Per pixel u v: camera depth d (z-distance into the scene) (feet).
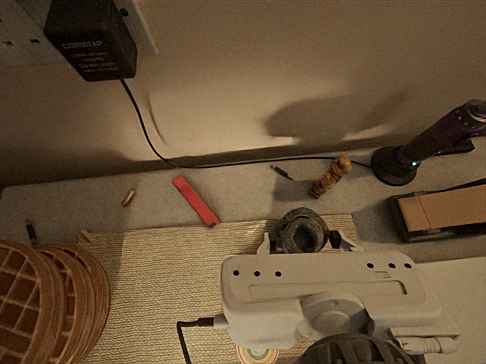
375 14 0.710
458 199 1.033
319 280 0.707
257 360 0.836
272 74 0.895
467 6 0.719
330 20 0.711
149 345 1.069
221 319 0.655
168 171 1.392
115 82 0.845
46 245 1.112
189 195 1.313
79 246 1.226
